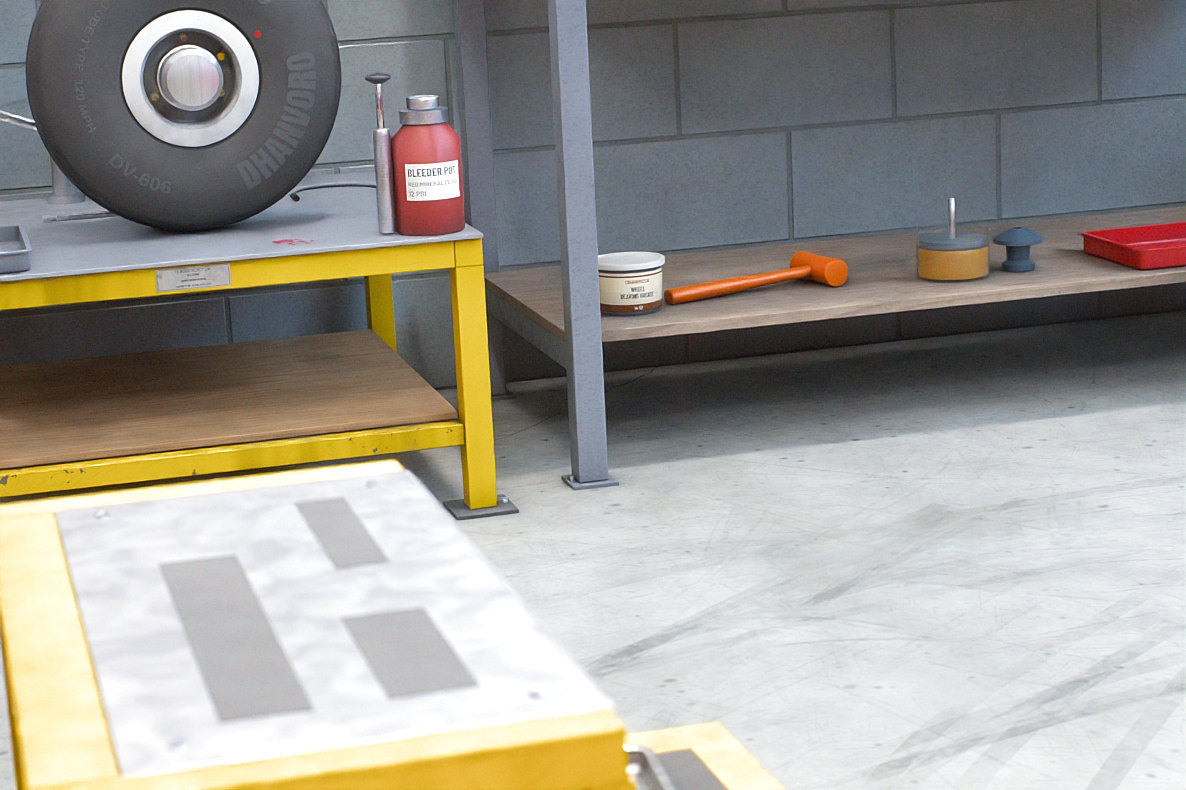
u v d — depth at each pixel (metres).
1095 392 3.970
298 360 3.825
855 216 4.368
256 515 1.656
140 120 3.375
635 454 3.712
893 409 3.920
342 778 1.189
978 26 4.360
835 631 2.847
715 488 3.497
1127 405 3.872
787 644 2.809
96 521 1.660
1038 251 4.027
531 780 1.217
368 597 1.461
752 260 4.072
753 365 4.295
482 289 3.363
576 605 2.991
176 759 1.212
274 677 1.325
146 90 3.432
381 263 3.316
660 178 4.253
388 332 4.061
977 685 2.646
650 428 3.872
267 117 3.417
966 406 3.917
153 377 3.751
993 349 4.331
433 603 1.444
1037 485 3.431
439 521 1.619
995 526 3.241
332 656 1.357
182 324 4.074
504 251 4.202
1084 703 2.576
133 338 4.056
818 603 2.953
